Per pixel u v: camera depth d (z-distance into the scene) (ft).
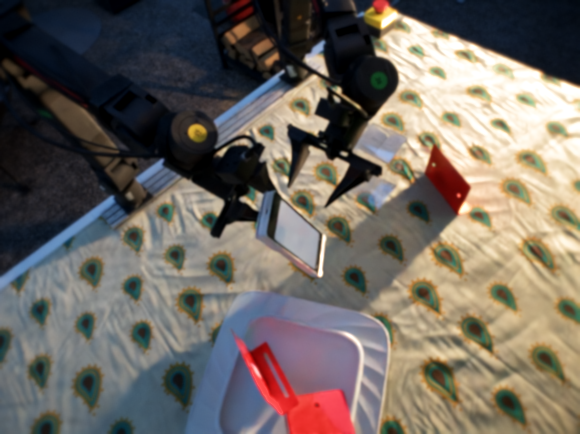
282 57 3.180
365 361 2.182
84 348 2.459
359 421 2.031
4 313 2.643
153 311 2.541
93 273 2.733
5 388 2.379
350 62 1.970
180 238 2.810
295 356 2.272
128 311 2.559
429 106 3.231
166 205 2.977
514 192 2.727
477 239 2.572
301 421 1.994
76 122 2.249
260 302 2.421
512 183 2.767
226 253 2.708
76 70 1.746
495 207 2.681
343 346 2.261
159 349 2.408
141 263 2.736
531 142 2.935
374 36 3.765
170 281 2.641
